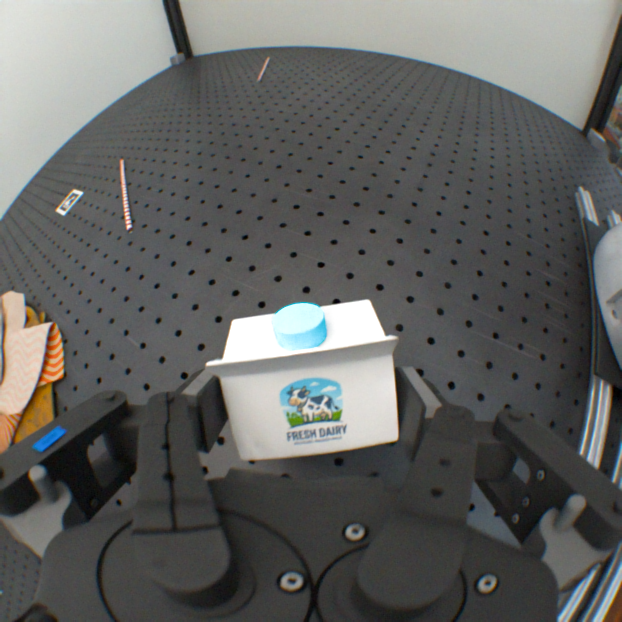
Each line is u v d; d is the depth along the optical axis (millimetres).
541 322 198
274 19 526
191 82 517
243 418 99
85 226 298
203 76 528
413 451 83
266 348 108
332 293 224
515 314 204
